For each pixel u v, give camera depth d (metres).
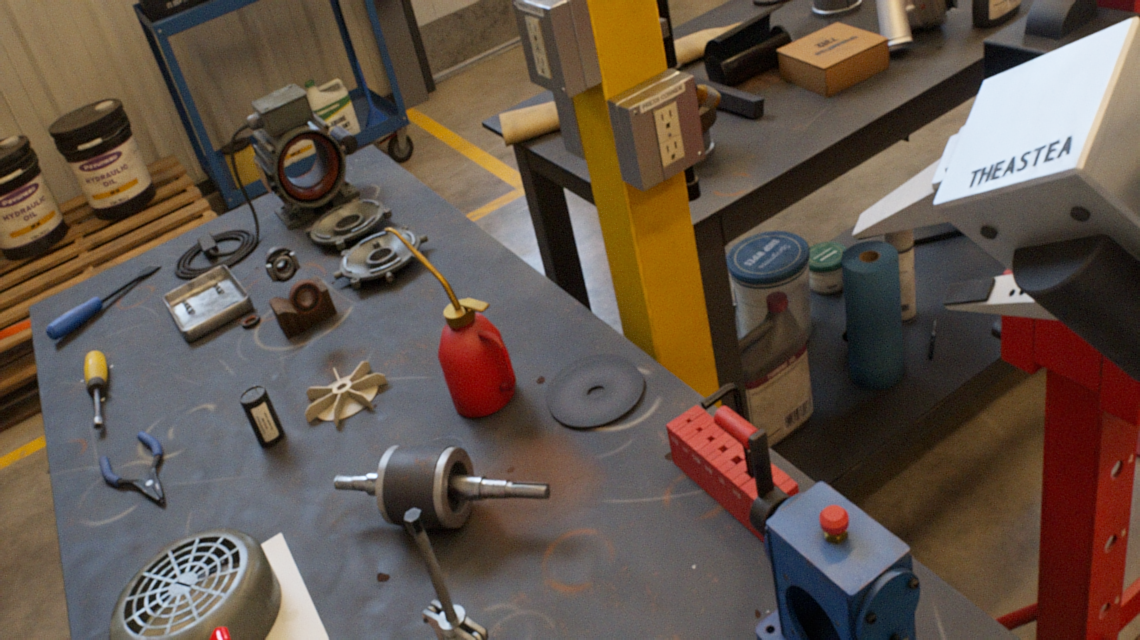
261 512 1.194
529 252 3.504
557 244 2.144
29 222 3.861
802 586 0.784
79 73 4.318
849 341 2.156
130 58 4.401
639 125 1.198
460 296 1.498
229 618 0.981
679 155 1.244
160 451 1.340
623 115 1.199
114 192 3.970
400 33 4.894
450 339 1.203
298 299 1.445
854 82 1.758
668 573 0.961
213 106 4.640
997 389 2.373
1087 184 0.303
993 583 1.942
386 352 1.420
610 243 1.397
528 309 1.419
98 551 1.211
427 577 1.037
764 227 3.246
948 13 1.918
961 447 2.251
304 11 4.730
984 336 2.219
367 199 1.885
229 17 4.564
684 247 1.374
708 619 0.906
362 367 1.376
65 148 3.871
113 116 3.891
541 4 1.159
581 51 1.181
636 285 1.378
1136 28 0.309
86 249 3.866
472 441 1.204
